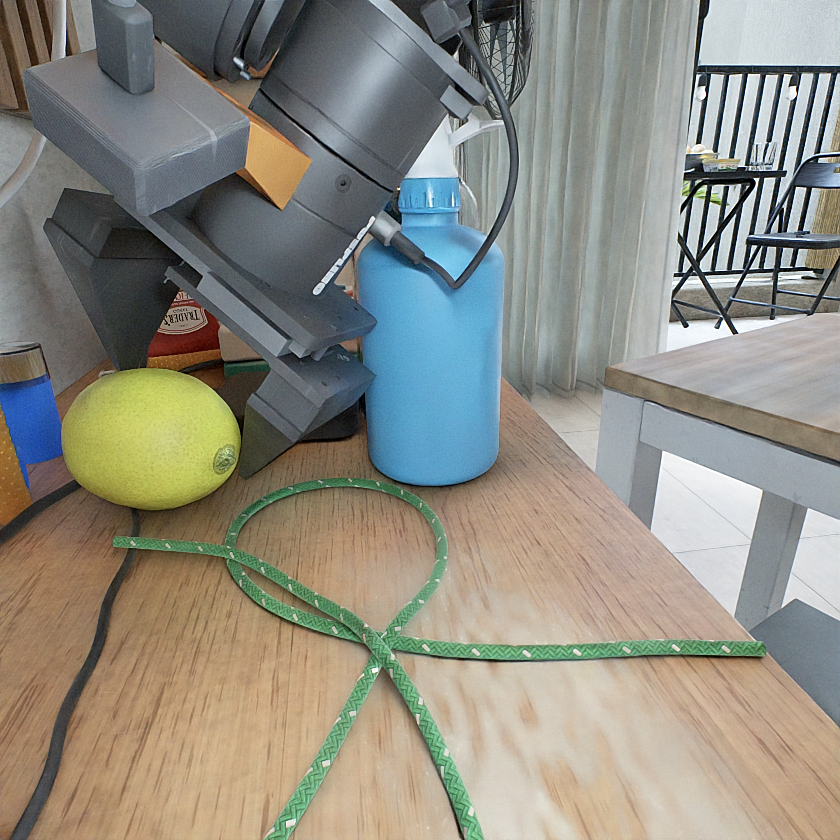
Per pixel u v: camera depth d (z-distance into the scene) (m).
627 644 0.197
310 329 0.210
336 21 0.183
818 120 3.115
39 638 0.215
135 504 0.274
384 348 0.290
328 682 0.192
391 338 0.285
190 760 0.167
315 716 0.180
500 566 0.249
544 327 1.863
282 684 0.192
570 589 0.234
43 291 0.502
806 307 3.119
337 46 0.185
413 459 0.306
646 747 0.167
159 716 0.181
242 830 0.148
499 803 0.152
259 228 0.208
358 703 0.178
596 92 1.606
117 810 0.154
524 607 0.224
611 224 1.708
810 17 3.115
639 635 0.209
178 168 0.134
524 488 0.314
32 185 0.498
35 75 0.125
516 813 0.150
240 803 0.155
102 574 0.251
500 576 0.243
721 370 0.421
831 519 1.220
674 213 1.763
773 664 0.195
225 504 0.305
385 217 0.236
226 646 0.209
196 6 0.177
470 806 0.147
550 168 1.705
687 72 1.622
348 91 0.189
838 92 2.982
